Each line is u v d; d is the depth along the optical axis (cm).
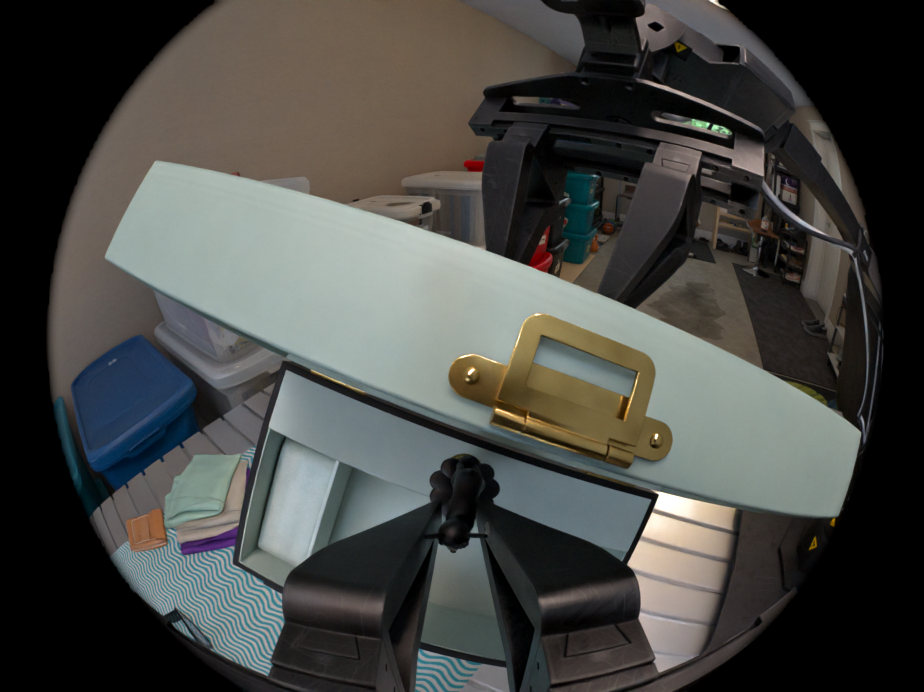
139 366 90.3
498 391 5.3
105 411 70.2
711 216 485.0
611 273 14.2
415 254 5.8
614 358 5.4
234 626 33.3
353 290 5.7
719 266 400.2
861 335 85.0
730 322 275.0
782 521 39.9
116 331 104.6
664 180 12.7
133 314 111.2
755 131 11.6
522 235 18.7
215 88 112.3
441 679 31.5
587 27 13.6
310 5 129.9
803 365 213.0
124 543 37.7
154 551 39.8
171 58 81.2
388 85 199.5
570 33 304.5
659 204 12.9
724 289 337.1
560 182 19.7
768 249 397.0
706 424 5.5
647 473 5.3
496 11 250.8
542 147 17.3
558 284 5.9
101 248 90.5
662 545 46.7
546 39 341.1
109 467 59.3
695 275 368.8
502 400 5.2
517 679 7.1
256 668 28.0
